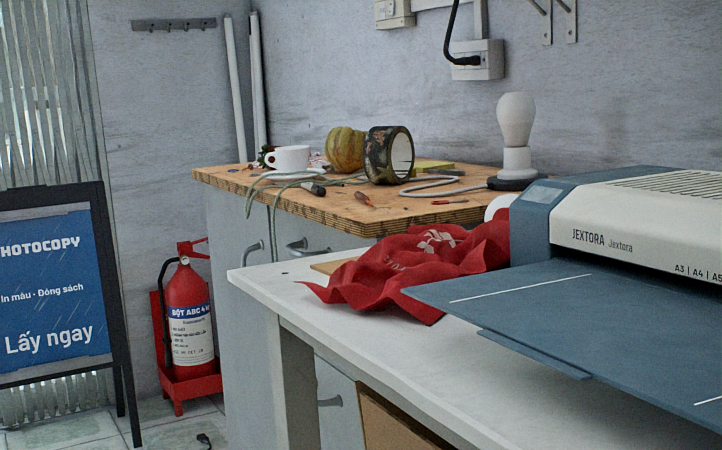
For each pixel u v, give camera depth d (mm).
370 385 712
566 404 533
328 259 977
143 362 2664
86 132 2480
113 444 2367
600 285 619
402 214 1127
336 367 1298
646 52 1193
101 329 2287
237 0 2617
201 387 2537
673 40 1147
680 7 1129
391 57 1866
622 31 1229
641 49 1201
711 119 1108
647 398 419
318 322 737
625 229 627
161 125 2575
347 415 1285
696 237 571
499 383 574
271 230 1485
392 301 785
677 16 1135
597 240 655
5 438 2460
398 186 1386
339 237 1216
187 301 2508
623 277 638
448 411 534
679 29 1135
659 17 1163
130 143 2543
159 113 2567
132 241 2591
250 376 1729
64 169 2466
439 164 1564
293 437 938
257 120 2628
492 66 1485
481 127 1587
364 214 1146
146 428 2459
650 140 1209
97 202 2285
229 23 2590
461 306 588
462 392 563
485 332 535
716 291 587
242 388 1797
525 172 1270
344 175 1572
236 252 1694
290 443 937
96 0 2441
